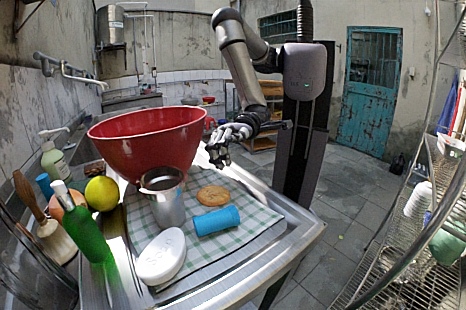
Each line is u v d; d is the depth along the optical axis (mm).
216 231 265
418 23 1057
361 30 1796
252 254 233
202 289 180
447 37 795
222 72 4267
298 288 781
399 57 1486
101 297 152
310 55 512
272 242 249
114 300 153
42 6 363
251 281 187
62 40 697
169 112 514
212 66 4059
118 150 272
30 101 381
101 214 295
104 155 293
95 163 456
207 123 3447
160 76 3484
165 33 3165
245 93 417
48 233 173
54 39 570
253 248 244
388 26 1431
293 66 561
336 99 2546
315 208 1390
